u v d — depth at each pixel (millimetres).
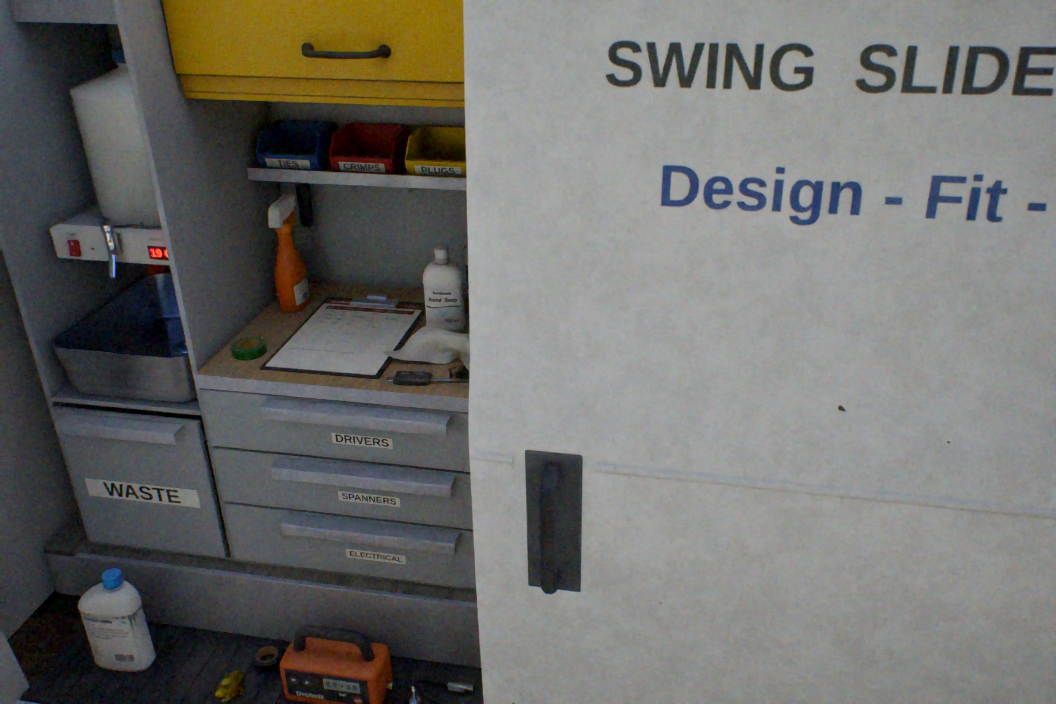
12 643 2517
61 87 1786
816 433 1067
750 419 1079
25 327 1755
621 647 1258
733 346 1061
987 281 982
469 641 1843
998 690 1166
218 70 1561
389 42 1483
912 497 1066
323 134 1833
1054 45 896
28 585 1947
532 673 1315
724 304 1046
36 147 1734
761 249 1017
